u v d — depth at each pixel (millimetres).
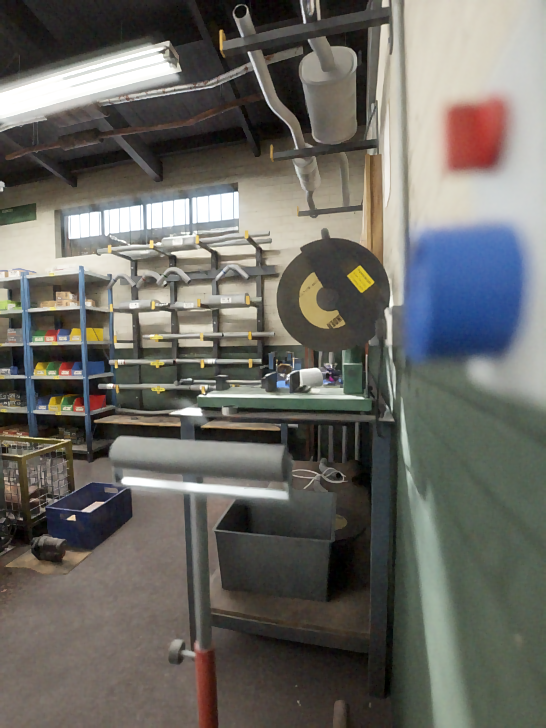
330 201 3205
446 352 157
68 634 1341
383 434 965
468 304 140
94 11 2165
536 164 126
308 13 977
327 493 1580
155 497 2647
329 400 1103
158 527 2196
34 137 3342
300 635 1126
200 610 631
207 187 3502
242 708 1051
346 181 2081
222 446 602
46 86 2218
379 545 1043
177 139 3410
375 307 1114
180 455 605
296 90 2815
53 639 1314
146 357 3756
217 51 2266
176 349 3609
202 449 603
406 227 762
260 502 1643
